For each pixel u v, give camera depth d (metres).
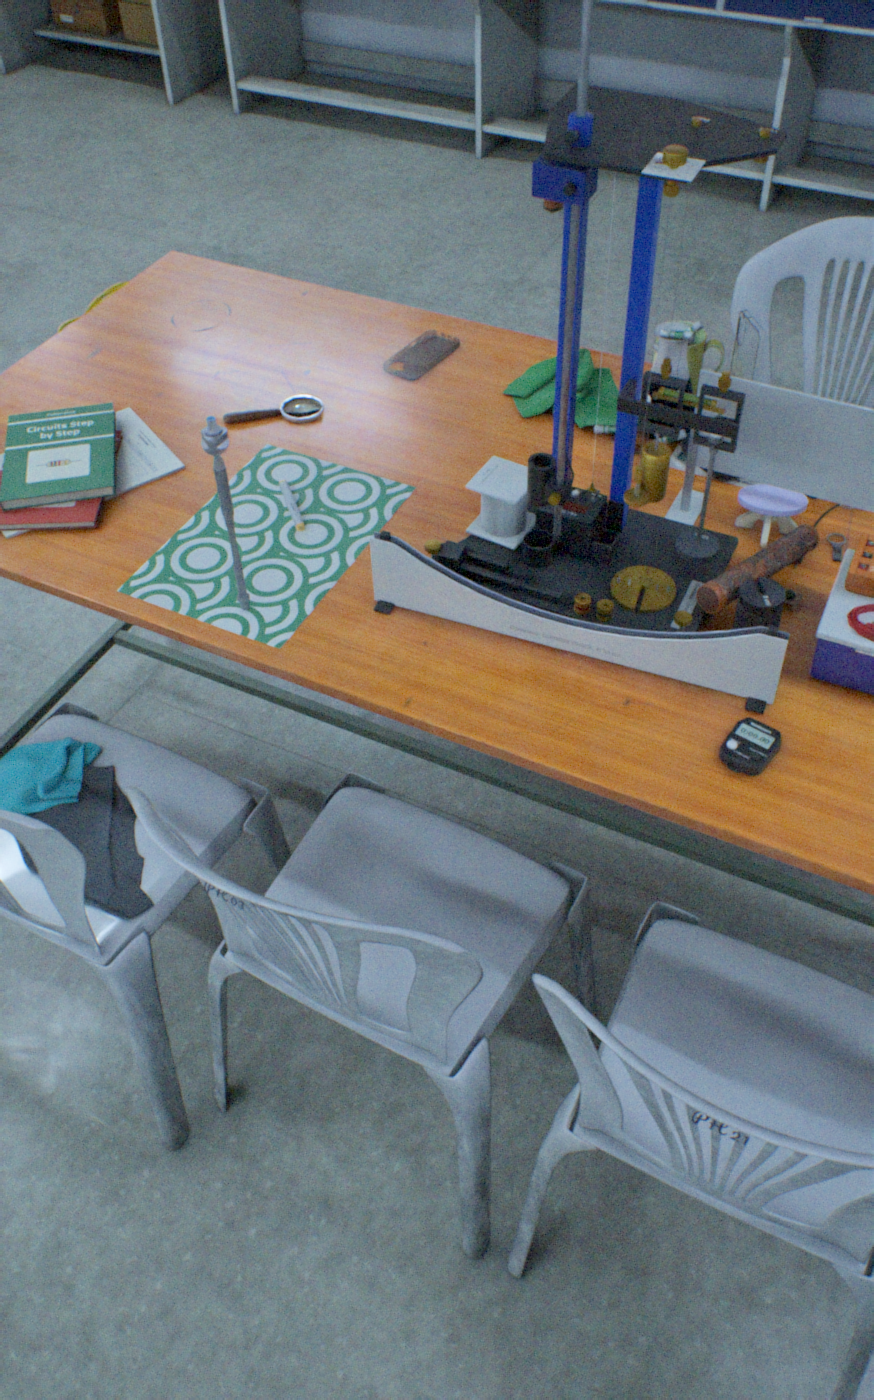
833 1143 1.478
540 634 1.609
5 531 1.812
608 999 2.102
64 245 4.195
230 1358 1.716
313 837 1.810
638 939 1.712
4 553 1.783
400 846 1.802
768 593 1.580
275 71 5.145
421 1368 1.702
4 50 5.350
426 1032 1.529
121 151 4.763
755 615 1.573
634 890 2.261
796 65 4.027
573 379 1.613
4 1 5.273
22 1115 1.977
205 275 2.382
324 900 1.743
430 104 5.040
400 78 5.172
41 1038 2.073
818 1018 1.589
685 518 1.801
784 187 4.399
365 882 1.764
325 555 1.762
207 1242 1.829
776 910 2.223
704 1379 1.685
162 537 1.801
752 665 1.503
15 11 5.342
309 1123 1.957
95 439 1.925
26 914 1.696
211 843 1.815
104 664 2.719
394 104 4.724
